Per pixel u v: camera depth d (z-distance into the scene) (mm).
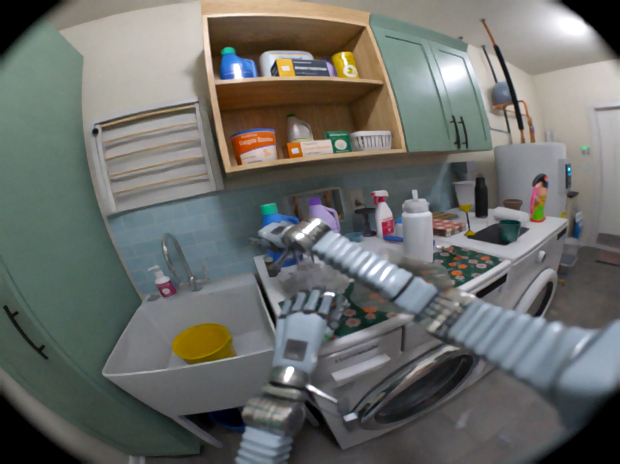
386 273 349
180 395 489
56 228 494
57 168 524
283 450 182
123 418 403
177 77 792
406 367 489
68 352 356
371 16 655
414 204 622
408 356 490
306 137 924
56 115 488
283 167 915
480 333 194
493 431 500
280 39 759
